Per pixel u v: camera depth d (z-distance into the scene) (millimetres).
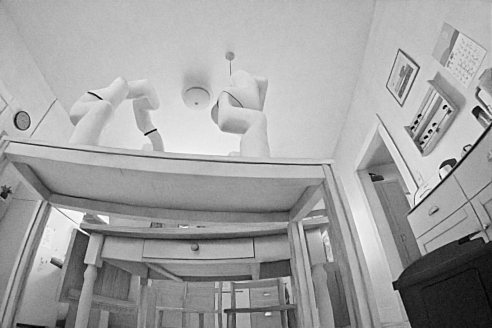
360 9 2131
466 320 406
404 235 2658
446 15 1173
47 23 2073
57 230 1874
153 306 2429
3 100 1900
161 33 2325
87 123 663
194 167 482
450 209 926
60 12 2012
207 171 479
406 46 1717
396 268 1966
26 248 481
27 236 506
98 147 480
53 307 1493
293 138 3581
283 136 3540
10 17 1910
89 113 691
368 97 2556
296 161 522
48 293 1502
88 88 2772
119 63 2548
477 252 491
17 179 2014
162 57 2533
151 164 473
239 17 2238
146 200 637
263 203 659
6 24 1865
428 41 1424
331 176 509
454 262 530
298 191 616
